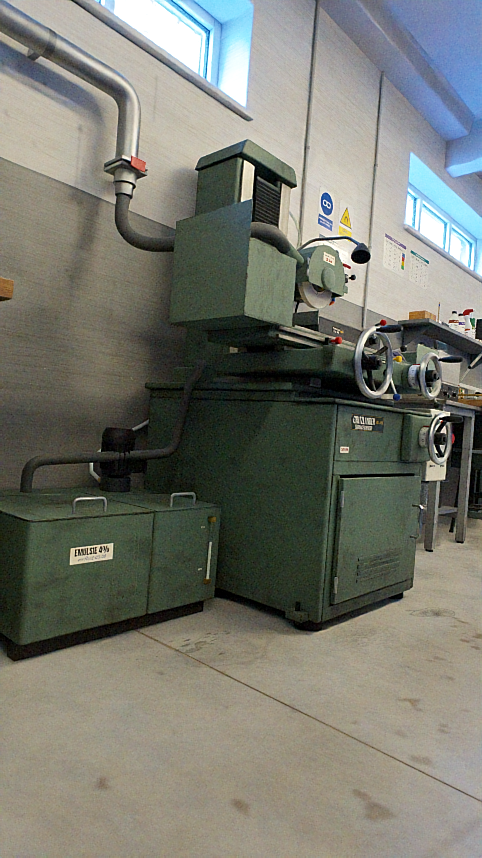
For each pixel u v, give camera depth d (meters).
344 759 0.990
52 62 1.840
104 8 1.936
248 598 1.760
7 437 1.801
